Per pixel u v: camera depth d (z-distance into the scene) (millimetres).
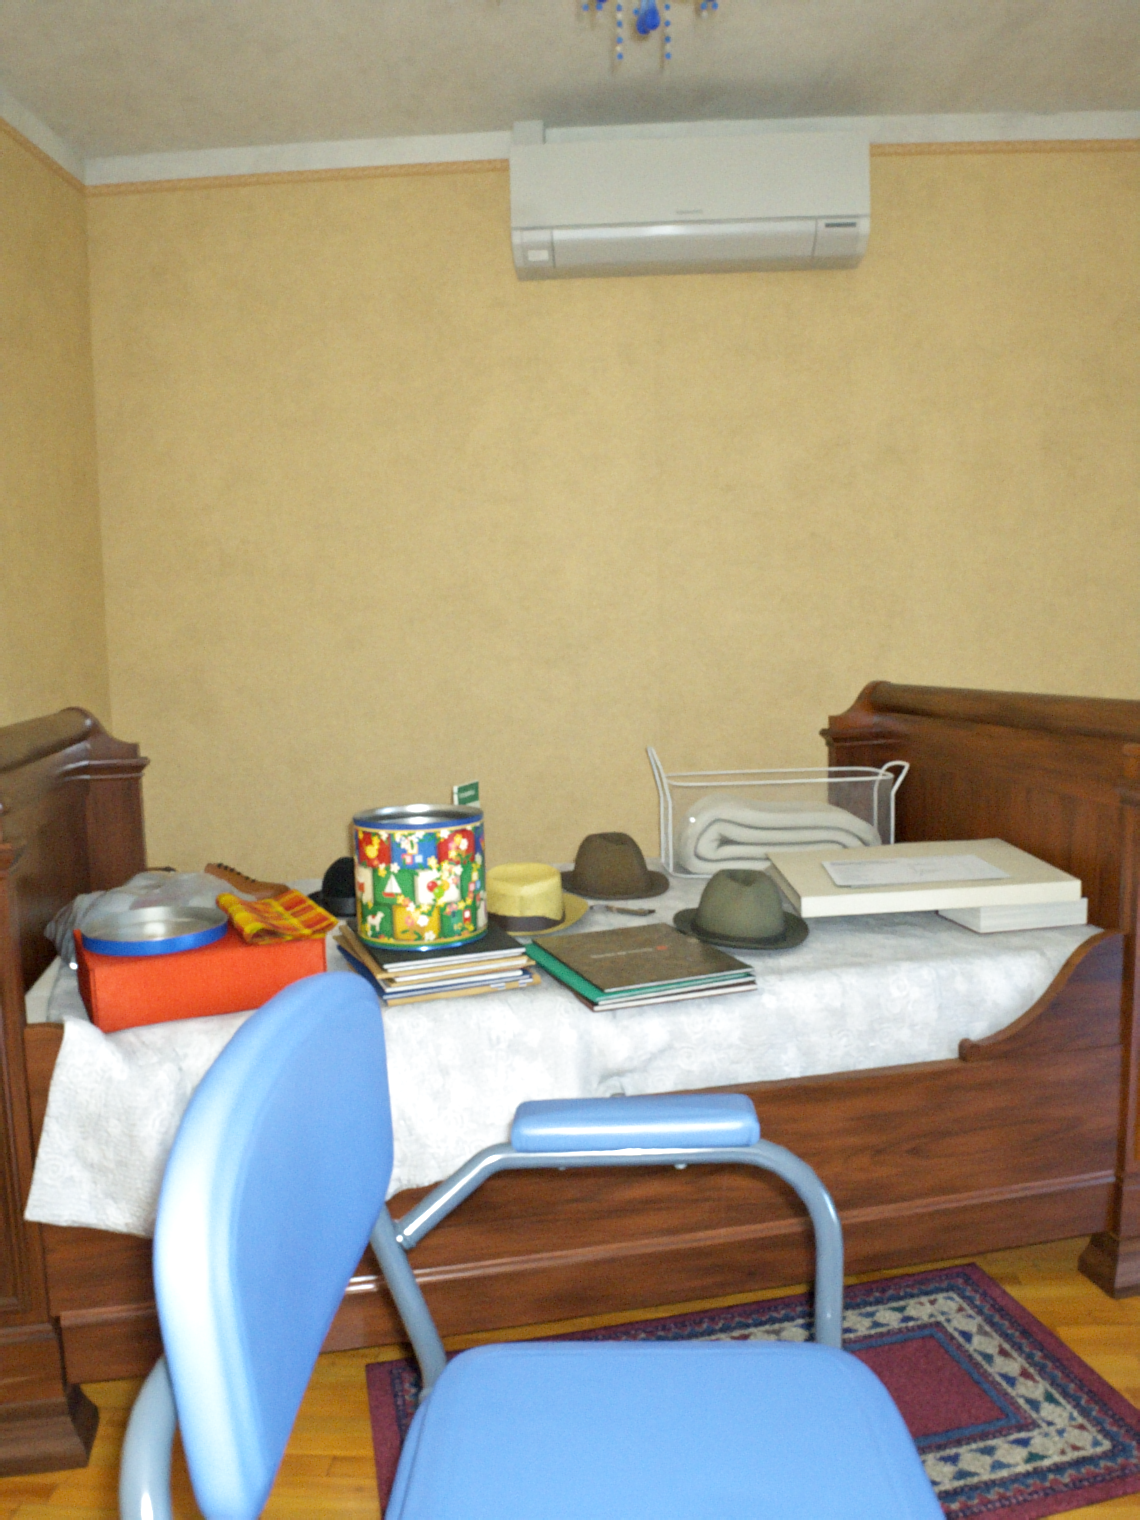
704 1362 946
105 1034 1587
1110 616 3097
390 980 1704
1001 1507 1396
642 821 3235
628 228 2878
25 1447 1497
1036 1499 1406
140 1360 1557
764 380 3086
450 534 3181
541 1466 829
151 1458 565
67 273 3039
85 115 2863
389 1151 946
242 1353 568
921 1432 1543
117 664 3277
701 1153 1039
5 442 2734
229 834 3311
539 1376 932
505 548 3176
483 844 1845
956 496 3088
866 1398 893
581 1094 1671
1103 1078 1861
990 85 2816
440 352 3129
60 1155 1504
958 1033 1842
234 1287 567
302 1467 1515
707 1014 1727
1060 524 3079
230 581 3231
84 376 3140
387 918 1773
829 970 1815
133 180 3125
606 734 3215
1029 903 2036
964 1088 1805
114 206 3137
